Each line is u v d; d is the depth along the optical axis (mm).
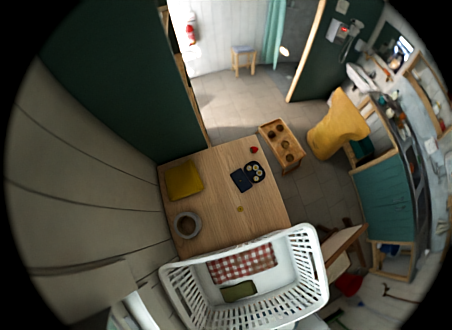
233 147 653
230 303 448
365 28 464
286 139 1420
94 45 99
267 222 561
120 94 249
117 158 351
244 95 1826
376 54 657
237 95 1828
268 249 513
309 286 375
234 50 1533
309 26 1263
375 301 496
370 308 446
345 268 848
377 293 584
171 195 556
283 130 1450
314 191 1455
